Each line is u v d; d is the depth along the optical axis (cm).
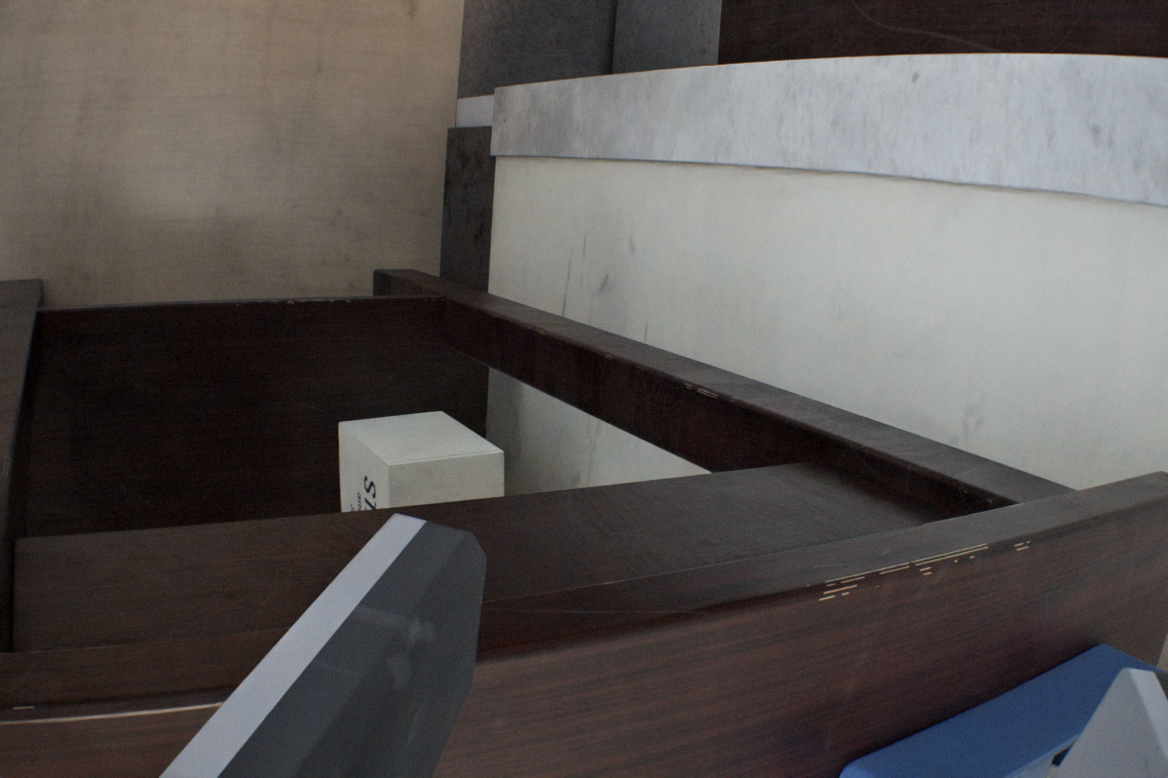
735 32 80.6
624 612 19.9
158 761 15.0
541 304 79.2
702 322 61.0
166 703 14.9
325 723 6.0
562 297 76.2
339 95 86.5
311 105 85.5
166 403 67.8
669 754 20.7
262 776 5.4
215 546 27.8
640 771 20.4
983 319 42.6
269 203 86.0
